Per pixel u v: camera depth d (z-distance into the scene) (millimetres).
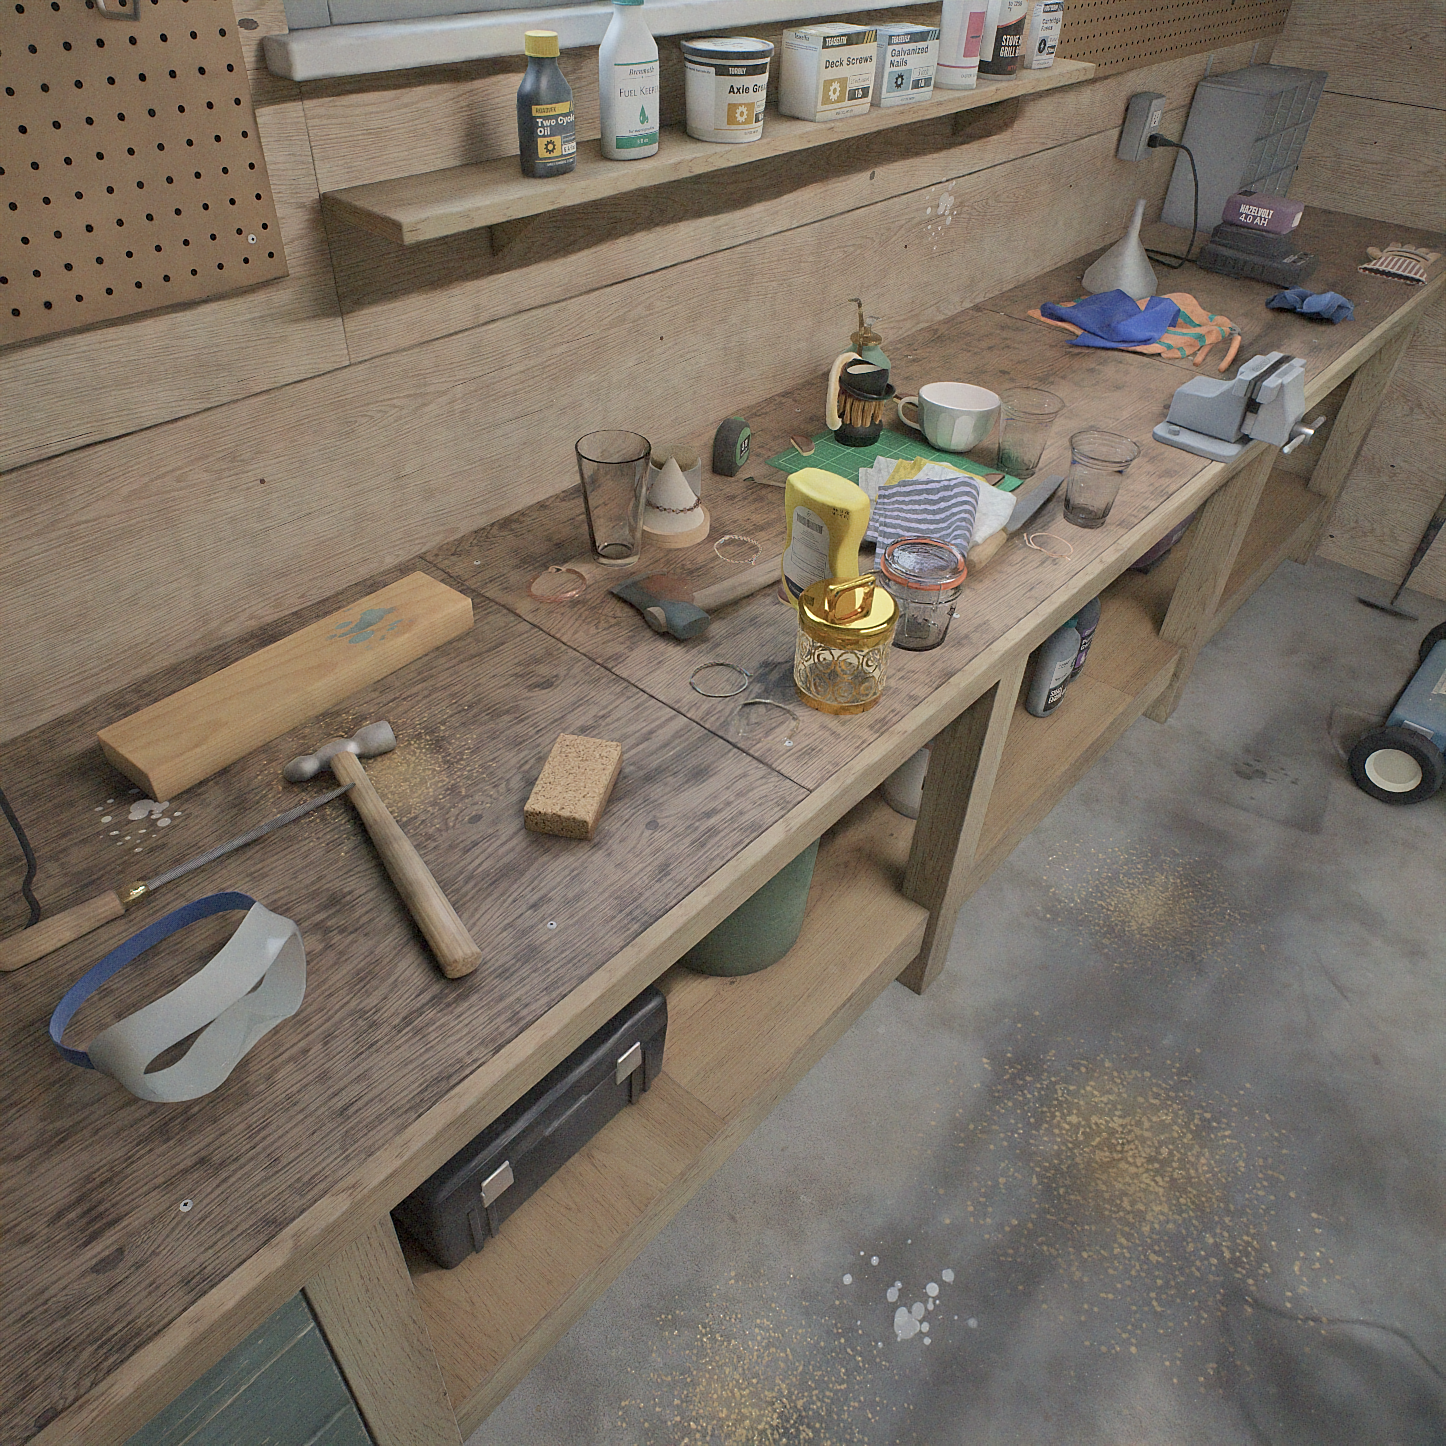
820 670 1113
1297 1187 1714
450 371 1270
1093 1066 1866
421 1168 772
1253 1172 1730
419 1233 1337
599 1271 1394
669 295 1490
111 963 850
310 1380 904
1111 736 2306
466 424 1322
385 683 1151
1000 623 1287
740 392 1707
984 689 1248
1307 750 2541
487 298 1262
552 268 1315
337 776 1016
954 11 1547
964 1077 1838
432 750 1073
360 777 1008
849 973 1726
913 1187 1686
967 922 2098
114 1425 638
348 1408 977
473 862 962
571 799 987
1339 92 2695
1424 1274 1619
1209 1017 1954
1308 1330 1551
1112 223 2479
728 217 1509
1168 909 2146
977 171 1950
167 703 1052
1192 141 2525
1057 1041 1901
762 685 1176
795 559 1182
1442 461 2917
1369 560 3153
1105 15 1997
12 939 845
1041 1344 1520
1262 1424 1456
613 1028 1421
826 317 1794
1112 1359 1510
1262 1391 1487
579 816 971
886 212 1790
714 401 1668
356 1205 730
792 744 1101
